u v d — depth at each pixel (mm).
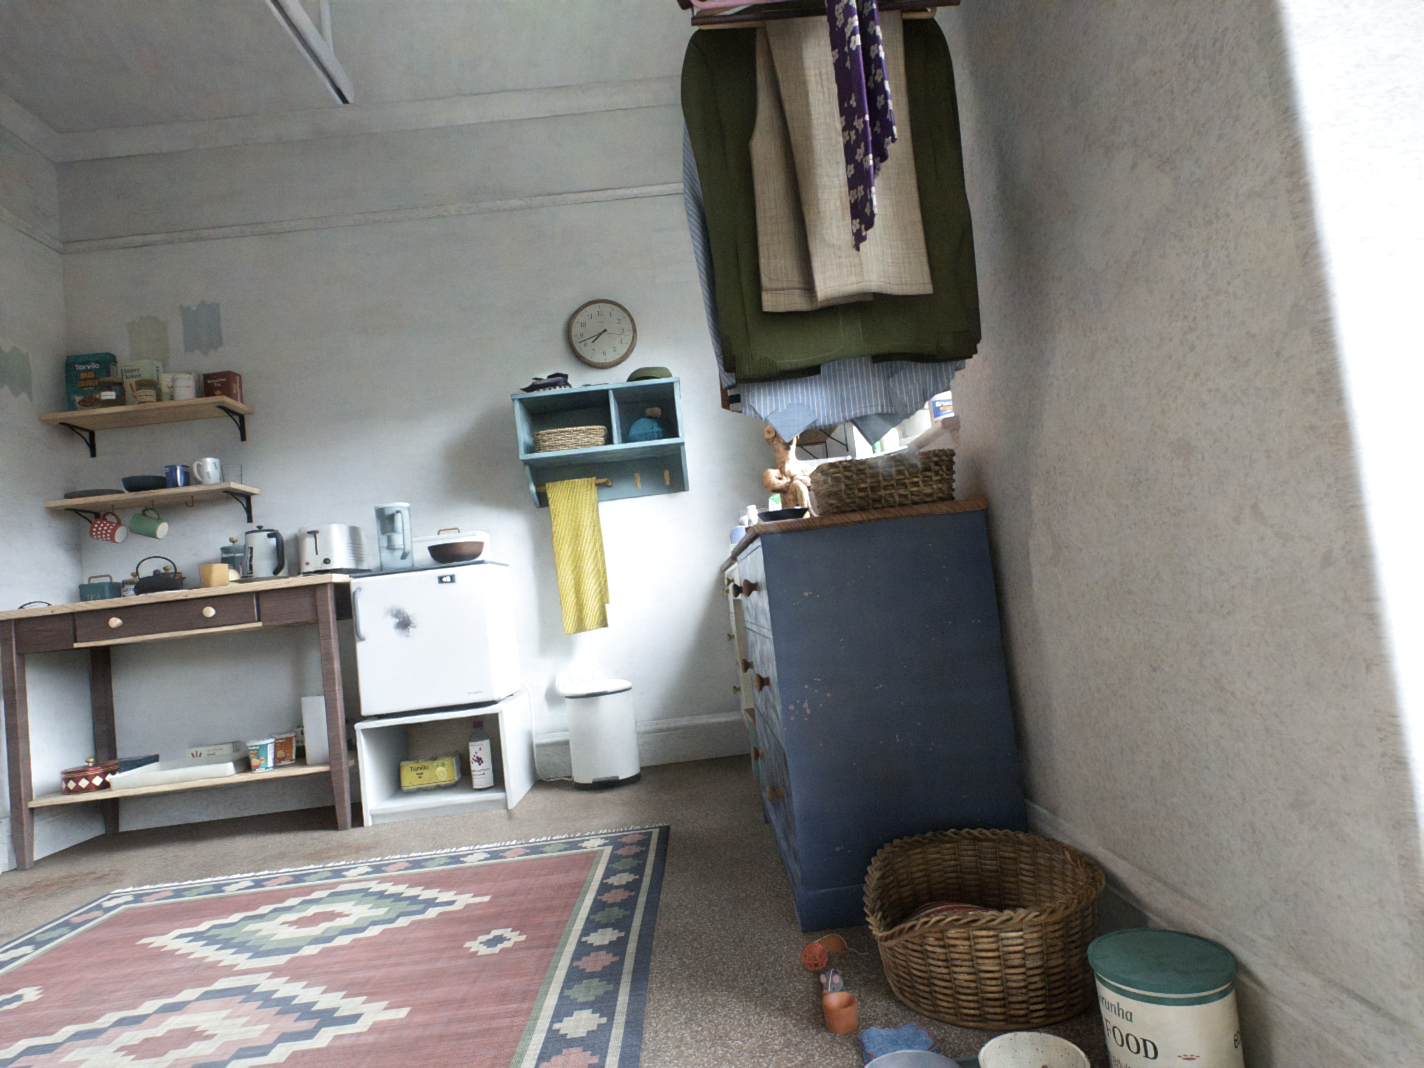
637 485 3392
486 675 2916
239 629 2995
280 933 1874
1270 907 952
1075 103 1174
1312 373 800
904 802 1588
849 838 1580
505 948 1637
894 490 1645
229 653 3353
